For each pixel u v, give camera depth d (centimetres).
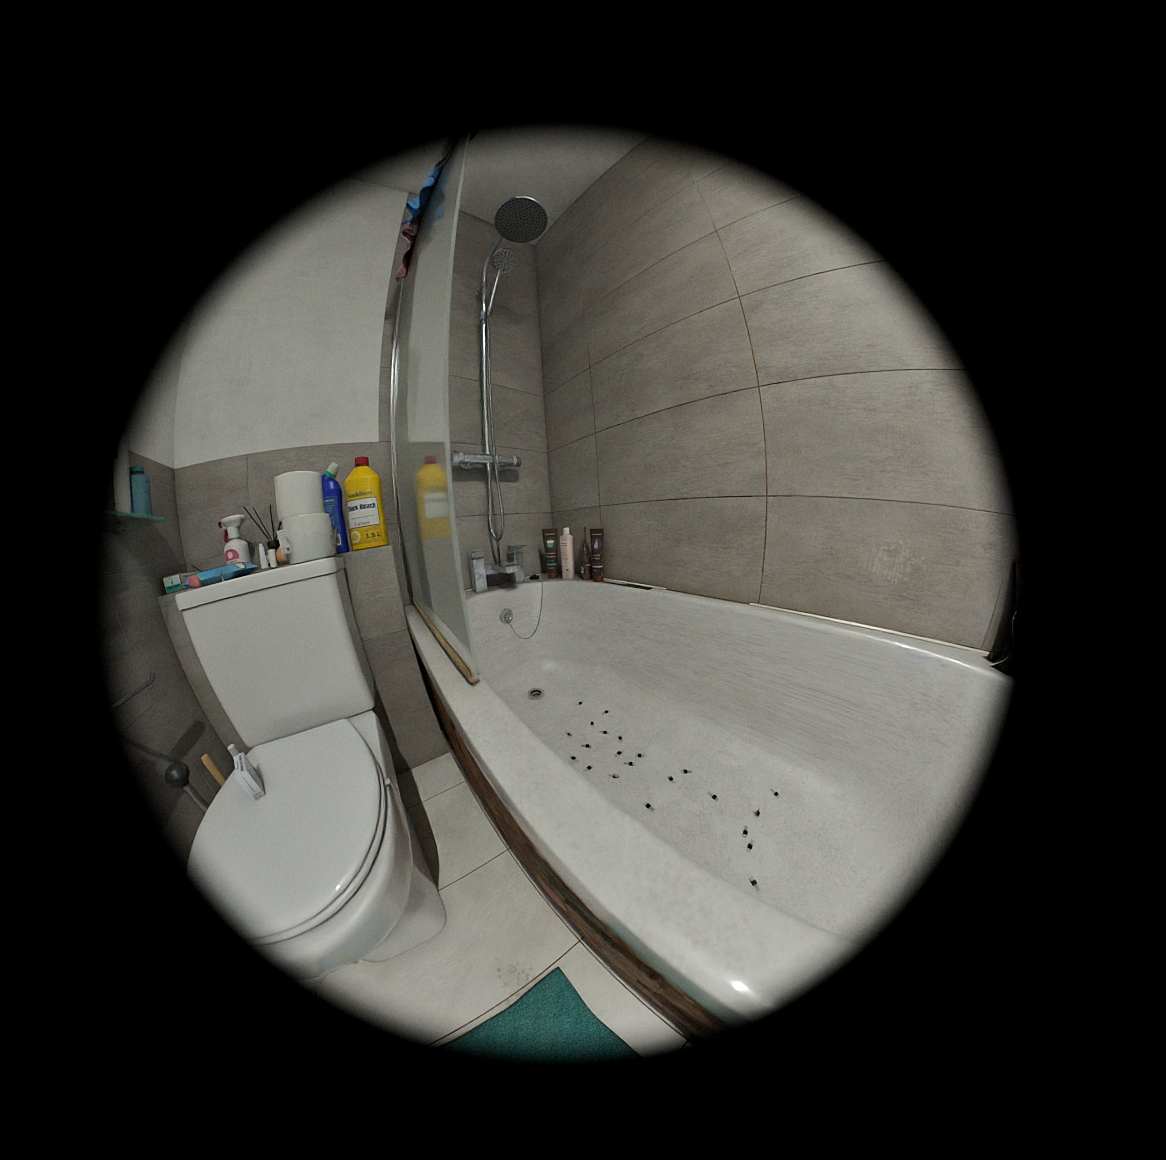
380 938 12.5
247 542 44.9
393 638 67.9
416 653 88.5
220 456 33.7
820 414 34.2
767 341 36.0
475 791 68.7
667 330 53.8
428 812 59.0
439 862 44.2
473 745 24.8
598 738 68.4
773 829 31.3
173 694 20.6
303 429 49.7
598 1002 14.8
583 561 100.4
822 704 40.3
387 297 49.9
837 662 38.3
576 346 81.3
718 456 57.5
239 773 17.1
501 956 23.9
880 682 29.4
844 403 29.0
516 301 81.6
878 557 32.0
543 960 23.6
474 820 58.3
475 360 79.8
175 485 24.8
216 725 31.4
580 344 79.5
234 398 31.3
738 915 6.8
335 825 19.8
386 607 65.5
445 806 62.0
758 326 35.7
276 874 10.6
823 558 42.7
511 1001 15.1
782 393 39.1
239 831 12.5
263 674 32.6
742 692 57.8
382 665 66.4
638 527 84.6
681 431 63.3
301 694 38.5
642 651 84.2
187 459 26.0
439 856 45.9
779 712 49.2
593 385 81.9
